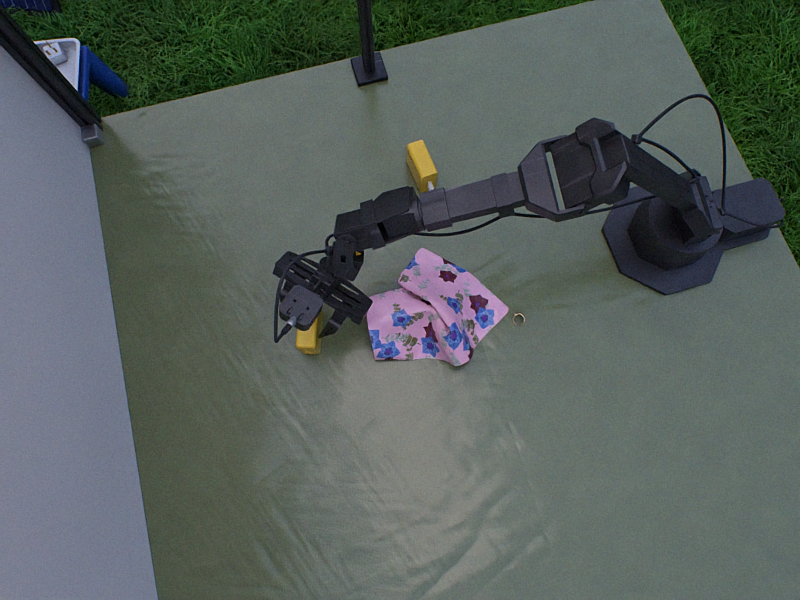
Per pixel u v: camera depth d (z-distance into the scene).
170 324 0.919
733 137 1.854
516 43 1.085
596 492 0.852
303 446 0.866
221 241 0.961
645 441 0.874
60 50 1.643
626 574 0.819
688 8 2.027
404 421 0.879
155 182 0.992
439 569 0.819
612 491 0.852
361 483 0.852
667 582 0.817
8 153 0.738
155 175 0.996
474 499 0.847
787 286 0.949
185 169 1.000
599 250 0.964
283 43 1.959
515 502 0.846
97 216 0.963
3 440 0.577
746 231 0.934
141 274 0.943
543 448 0.869
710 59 1.970
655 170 0.693
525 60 1.074
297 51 1.949
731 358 0.913
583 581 0.816
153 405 0.882
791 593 0.814
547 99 1.050
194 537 0.828
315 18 1.970
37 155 0.813
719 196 0.936
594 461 0.864
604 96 1.053
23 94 0.822
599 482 0.856
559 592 0.812
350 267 0.751
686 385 0.899
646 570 0.821
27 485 0.595
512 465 0.862
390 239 0.729
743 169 1.012
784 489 0.855
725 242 0.961
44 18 1.988
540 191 0.669
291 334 0.916
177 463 0.857
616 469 0.861
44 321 0.713
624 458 0.866
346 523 0.835
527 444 0.871
